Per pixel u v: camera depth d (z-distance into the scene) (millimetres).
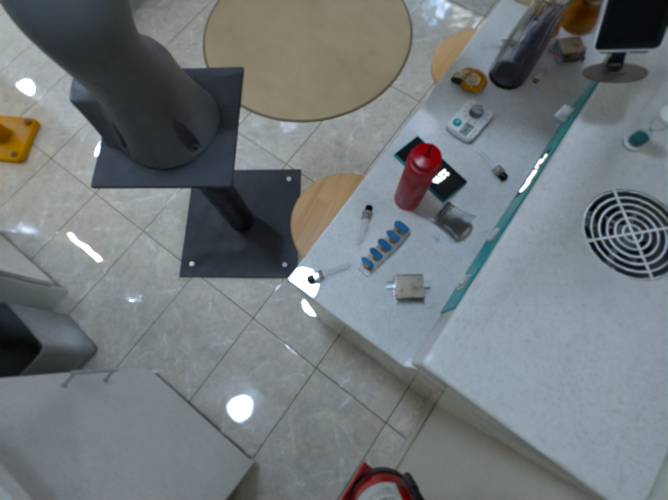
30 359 1370
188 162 849
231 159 846
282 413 1320
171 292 1476
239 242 1511
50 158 1698
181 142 803
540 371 440
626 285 465
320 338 1391
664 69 557
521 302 466
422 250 717
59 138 1728
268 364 1373
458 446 892
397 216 741
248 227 1508
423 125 801
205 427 1178
